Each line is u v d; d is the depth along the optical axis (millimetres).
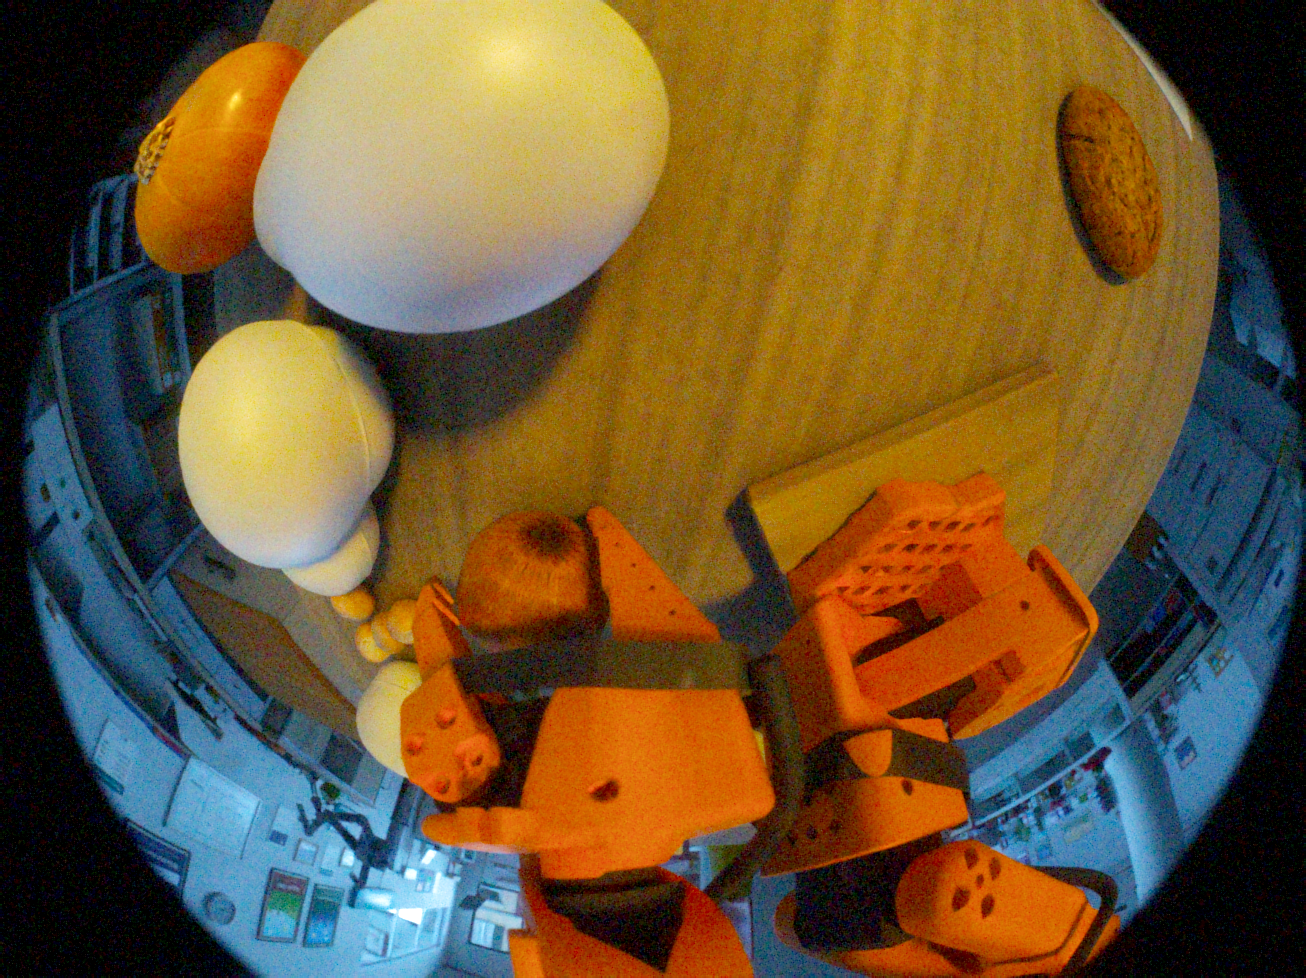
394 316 54
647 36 65
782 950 812
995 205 81
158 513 835
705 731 57
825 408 125
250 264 90
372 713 175
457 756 54
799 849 63
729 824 53
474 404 127
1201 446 554
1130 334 90
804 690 97
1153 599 1806
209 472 57
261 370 66
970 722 82
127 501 602
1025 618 86
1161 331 82
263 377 66
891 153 79
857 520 125
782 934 54
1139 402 105
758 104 77
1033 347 104
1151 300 76
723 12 59
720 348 116
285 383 72
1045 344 103
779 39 63
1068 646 70
